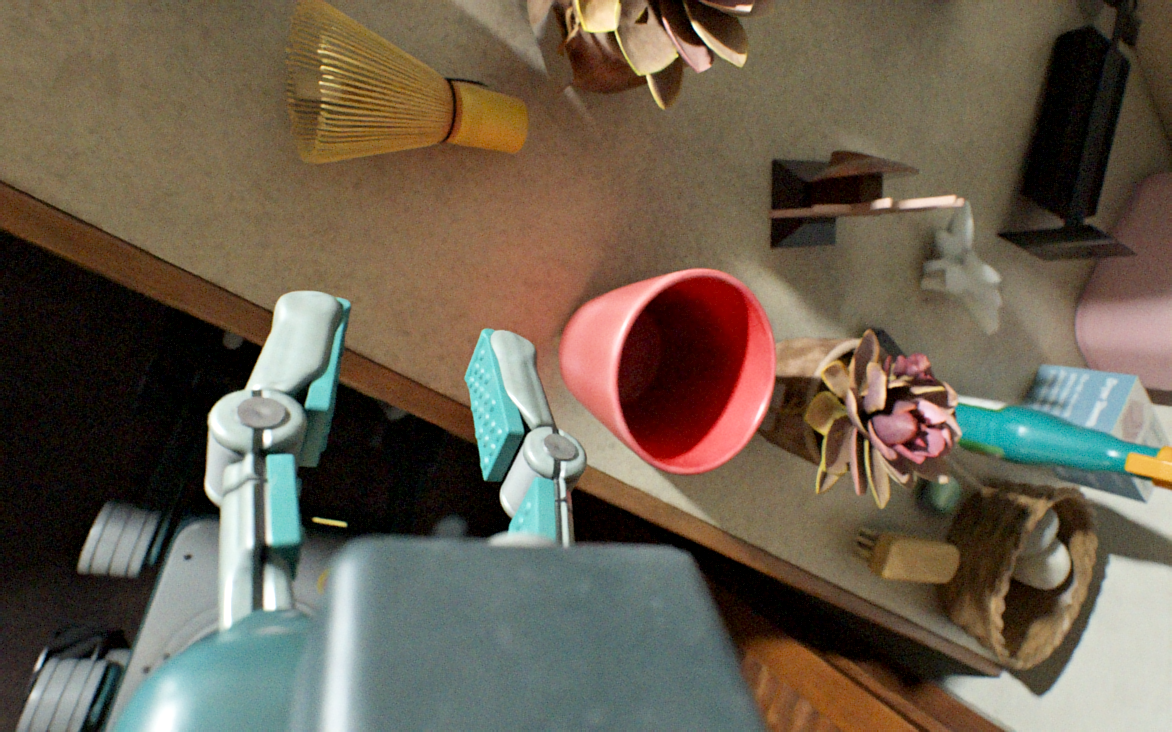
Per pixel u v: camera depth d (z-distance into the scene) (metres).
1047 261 0.619
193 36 0.247
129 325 0.963
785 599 0.905
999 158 0.546
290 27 0.248
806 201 0.412
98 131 0.237
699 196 0.387
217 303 0.266
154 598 0.652
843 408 0.376
